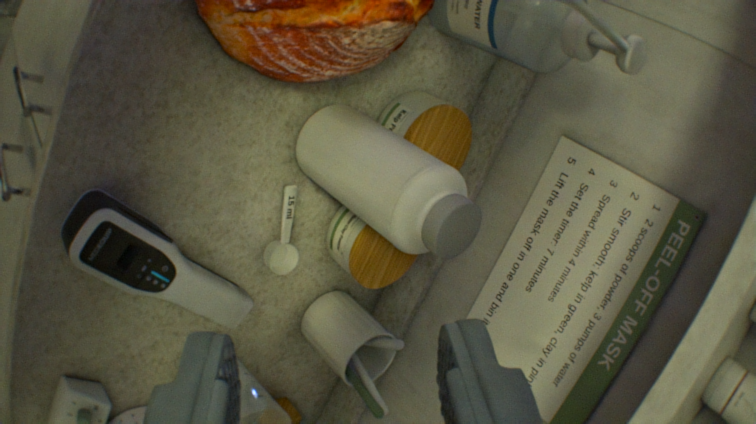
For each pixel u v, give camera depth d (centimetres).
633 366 62.5
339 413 89.9
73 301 56.8
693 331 40.5
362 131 60.3
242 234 67.0
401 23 51.0
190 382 12.8
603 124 69.1
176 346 68.4
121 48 48.6
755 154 55.2
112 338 62.0
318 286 78.6
